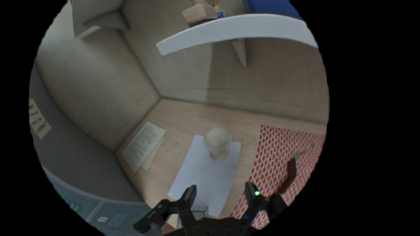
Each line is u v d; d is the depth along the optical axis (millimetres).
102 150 423
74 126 322
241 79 319
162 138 495
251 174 210
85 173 162
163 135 509
